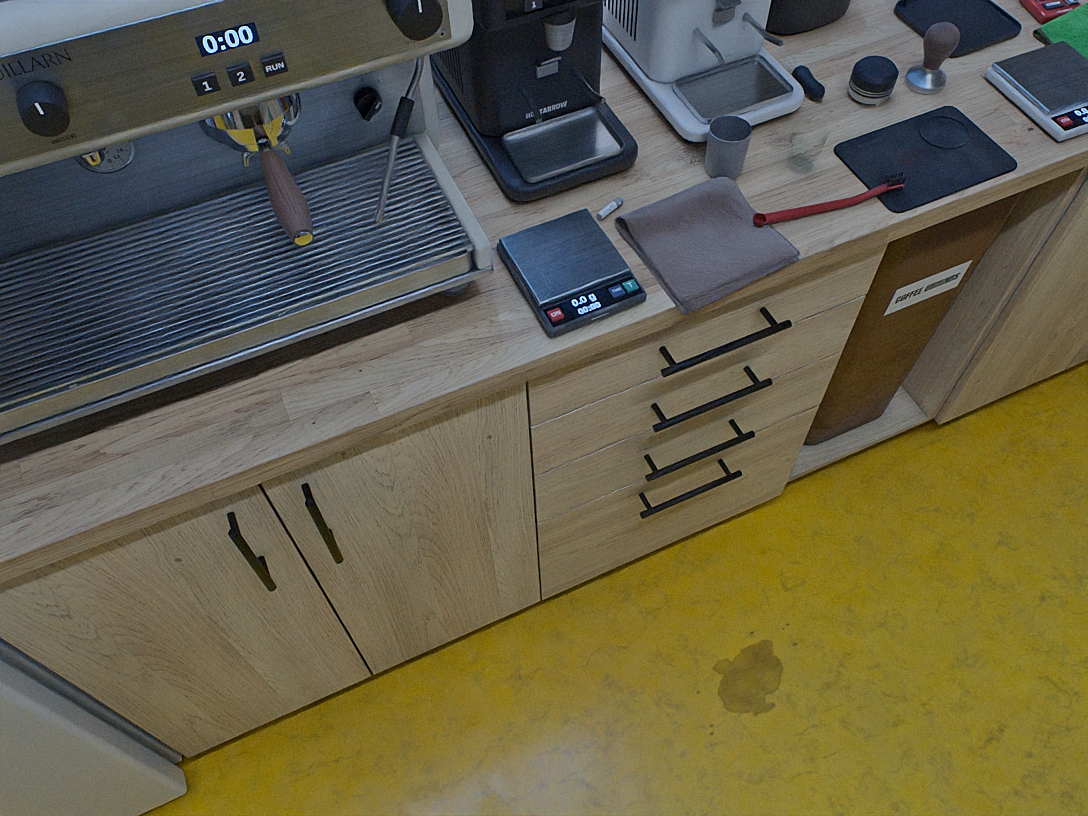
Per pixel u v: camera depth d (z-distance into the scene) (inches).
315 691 64.13
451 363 42.29
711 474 64.47
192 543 43.39
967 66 53.70
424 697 69.54
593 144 48.41
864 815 64.28
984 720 67.75
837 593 73.52
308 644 57.65
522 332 43.23
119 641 47.49
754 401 58.09
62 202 39.15
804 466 74.88
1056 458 80.11
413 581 57.11
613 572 74.94
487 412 45.57
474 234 40.35
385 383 41.72
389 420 41.10
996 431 81.80
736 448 62.76
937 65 51.42
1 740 47.00
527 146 48.44
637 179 48.98
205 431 40.46
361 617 57.93
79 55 28.04
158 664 51.22
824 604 73.02
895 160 49.06
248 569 47.43
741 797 65.09
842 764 66.20
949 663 70.17
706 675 70.01
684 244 45.89
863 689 69.18
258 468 39.69
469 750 67.28
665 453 58.43
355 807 65.28
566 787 65.70
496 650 71.47
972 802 64.63
